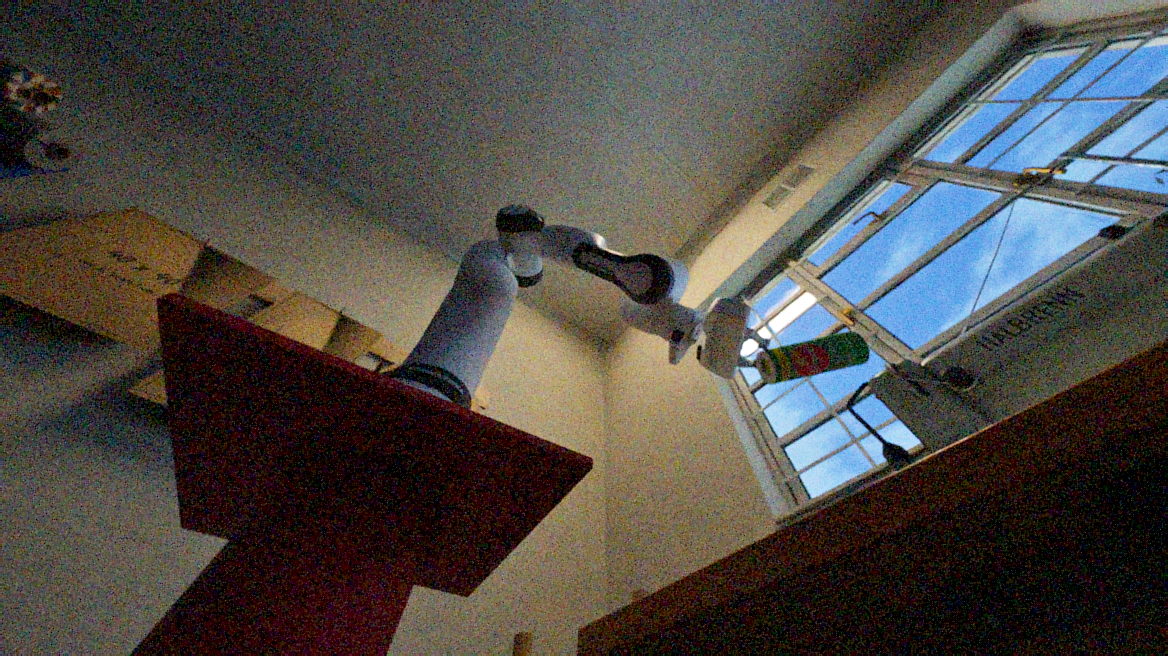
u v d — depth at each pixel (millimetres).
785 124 1754
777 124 1754
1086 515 254
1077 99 916
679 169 1869
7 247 820
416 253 1906
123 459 750
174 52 1632
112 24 1573
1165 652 228
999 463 246
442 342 485
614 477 1553
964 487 254
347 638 228
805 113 1722
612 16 1540
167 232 1077
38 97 910
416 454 302
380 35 1587
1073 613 270
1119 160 629
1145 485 217
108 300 869
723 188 1923
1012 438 247
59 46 1389
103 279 893
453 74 1662
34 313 821
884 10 1517
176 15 1560
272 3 1533
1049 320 411
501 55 1620
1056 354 398
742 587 343
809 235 1515
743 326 619
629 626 426
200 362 250
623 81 1667
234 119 1723
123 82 1464
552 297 2307
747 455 1056
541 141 1810
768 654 427
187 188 1304
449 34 1582
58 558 624
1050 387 419
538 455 301
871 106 1447
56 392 757
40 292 801
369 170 1898
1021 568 300
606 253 714
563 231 852
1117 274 385
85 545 650
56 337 816
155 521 720
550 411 1696
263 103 1737
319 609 224
